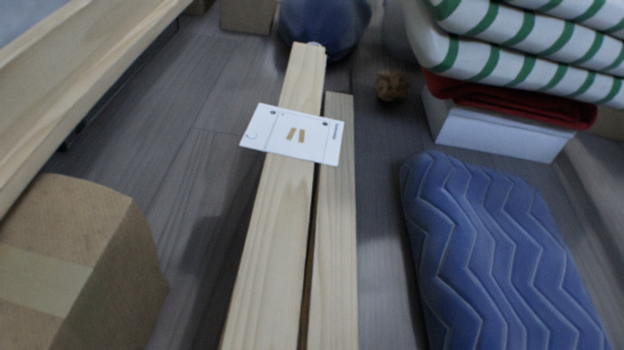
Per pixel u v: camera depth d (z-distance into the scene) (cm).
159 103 81.9
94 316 31.1
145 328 44.4
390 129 89.3
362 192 72.4
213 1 126.7
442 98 76.6
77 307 28.1
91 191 35.5
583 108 79.0
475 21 56.1
